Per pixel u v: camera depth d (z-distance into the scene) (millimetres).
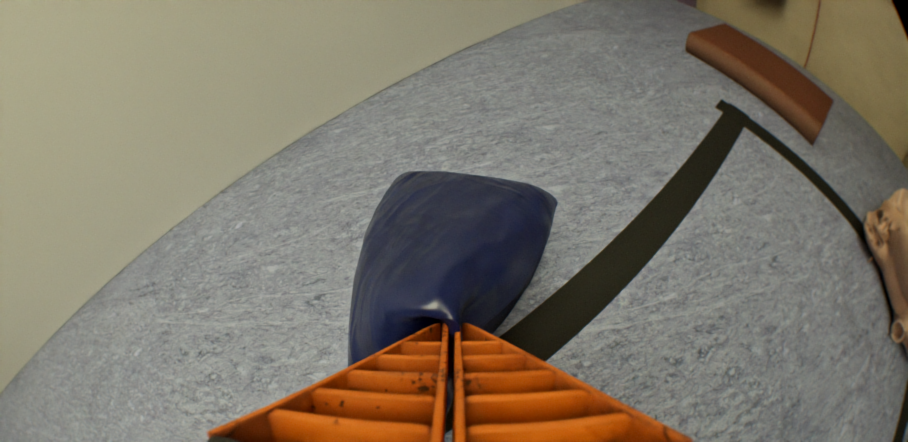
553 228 227
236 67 318
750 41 220
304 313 256
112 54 239
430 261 120
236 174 402
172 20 252
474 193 163
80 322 365
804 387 75
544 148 275
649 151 232
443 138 325
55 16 178
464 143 311
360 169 336
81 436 247
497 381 68
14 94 193
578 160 254
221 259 328
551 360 177
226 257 327
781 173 155
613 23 379
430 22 382
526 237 133
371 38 366
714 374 124
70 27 195
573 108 293
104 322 342
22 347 352
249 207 363
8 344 332
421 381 72
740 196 171
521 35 416
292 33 322
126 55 248
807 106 134
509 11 415
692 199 192
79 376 302
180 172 361
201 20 267
